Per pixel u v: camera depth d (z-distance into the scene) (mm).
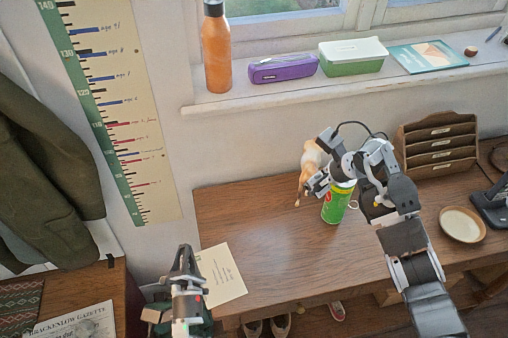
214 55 850
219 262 964
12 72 729
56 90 796
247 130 1024
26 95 700
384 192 619
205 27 812
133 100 860
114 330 1165
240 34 1012
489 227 1037
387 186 605
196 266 710
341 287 918
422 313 522
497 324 1626
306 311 1502
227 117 970
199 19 952
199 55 1014
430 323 503
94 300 1237
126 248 1338
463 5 1108
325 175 760
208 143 1027
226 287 917
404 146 1089
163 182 1106
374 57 952
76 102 830
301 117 1034
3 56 701
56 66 755
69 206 962
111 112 872
